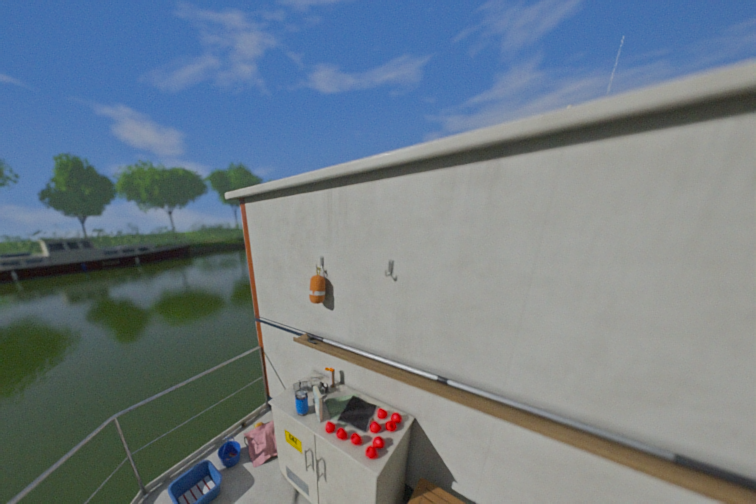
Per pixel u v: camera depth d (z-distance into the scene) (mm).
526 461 1117
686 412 772
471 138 874
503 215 933
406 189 1136
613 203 754
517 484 1171
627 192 731
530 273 928
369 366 1384
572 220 820
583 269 834
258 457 2058
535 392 1021
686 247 691
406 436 1432
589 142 752
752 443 707
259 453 2072
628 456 814
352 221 1368
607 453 812
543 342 959
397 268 1270
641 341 793
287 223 1709
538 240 888
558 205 831
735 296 662
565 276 867
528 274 932
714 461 762
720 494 678
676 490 832
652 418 823
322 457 1417
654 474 753
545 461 1066
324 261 1582
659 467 774
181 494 1822
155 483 1874
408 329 1323
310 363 1973
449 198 1034
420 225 1139
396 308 1336
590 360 884
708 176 640
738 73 543
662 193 692
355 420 1436
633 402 842
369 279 1398
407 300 1282
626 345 817
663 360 774
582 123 713
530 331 976
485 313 1062
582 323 872
